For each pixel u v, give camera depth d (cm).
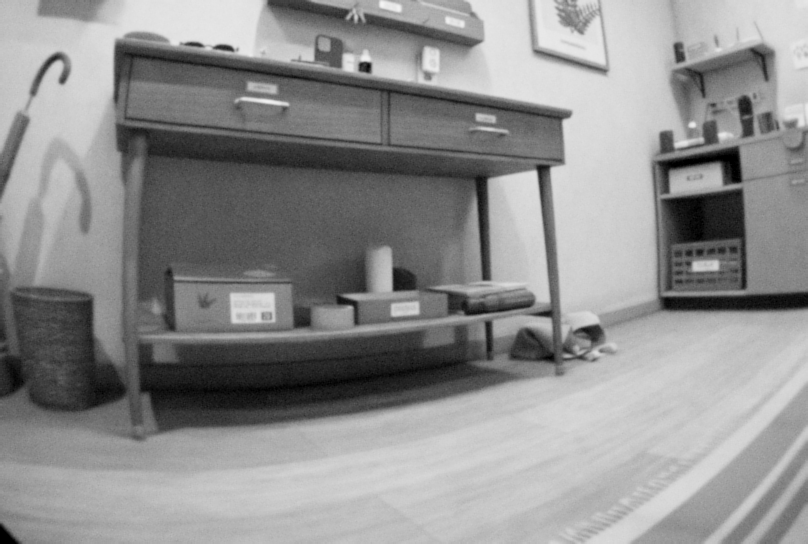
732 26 260.0
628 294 222.3
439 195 173.8
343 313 111.0
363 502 65.1
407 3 171.0
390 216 162.0
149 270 117.6
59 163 108.1
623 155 236.1
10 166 90.3
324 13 159.7
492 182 187.6
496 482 72.4
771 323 160.5
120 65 95.4
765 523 41.6
